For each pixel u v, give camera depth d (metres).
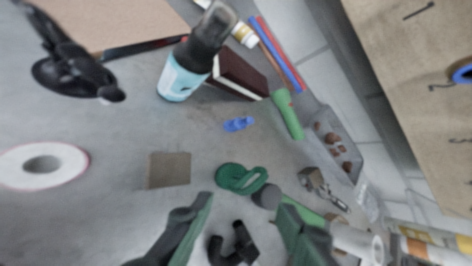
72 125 0.144
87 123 0.150
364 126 0.448
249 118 0.206
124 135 0.165
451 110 0.234
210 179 0.211
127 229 0.150
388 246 0.544
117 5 0.179
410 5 0.188
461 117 0.233
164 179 0.153
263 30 0.364
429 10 0.183
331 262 0.067
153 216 0.164
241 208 0.230
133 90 0.180
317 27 0.348
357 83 0.382
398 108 0.270
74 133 0.143
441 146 0.274
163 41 0.207
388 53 0.228
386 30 0.214
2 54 0.129
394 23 0.205
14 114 0.125
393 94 0.260
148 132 0.180
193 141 0.209
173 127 0.198
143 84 0.188
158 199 0.171
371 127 0.439
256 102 0.302
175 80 0.146
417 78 0.230
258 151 0.276
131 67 0.184
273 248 0.248
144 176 0.161
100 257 0.135
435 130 0.262
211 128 0.230
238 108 0.271
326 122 0.459
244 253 0.195
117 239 0.144
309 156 0.372
